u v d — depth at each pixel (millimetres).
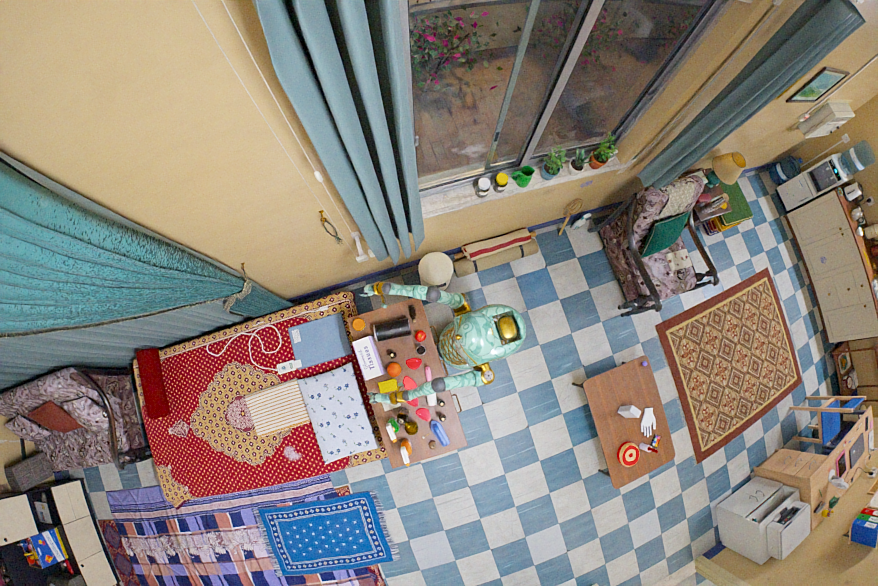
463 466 2562
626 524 2447
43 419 1812
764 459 2538
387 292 1552
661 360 2755
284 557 2340
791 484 2015
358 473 2533
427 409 1941
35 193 541
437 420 1929
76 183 751
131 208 989
